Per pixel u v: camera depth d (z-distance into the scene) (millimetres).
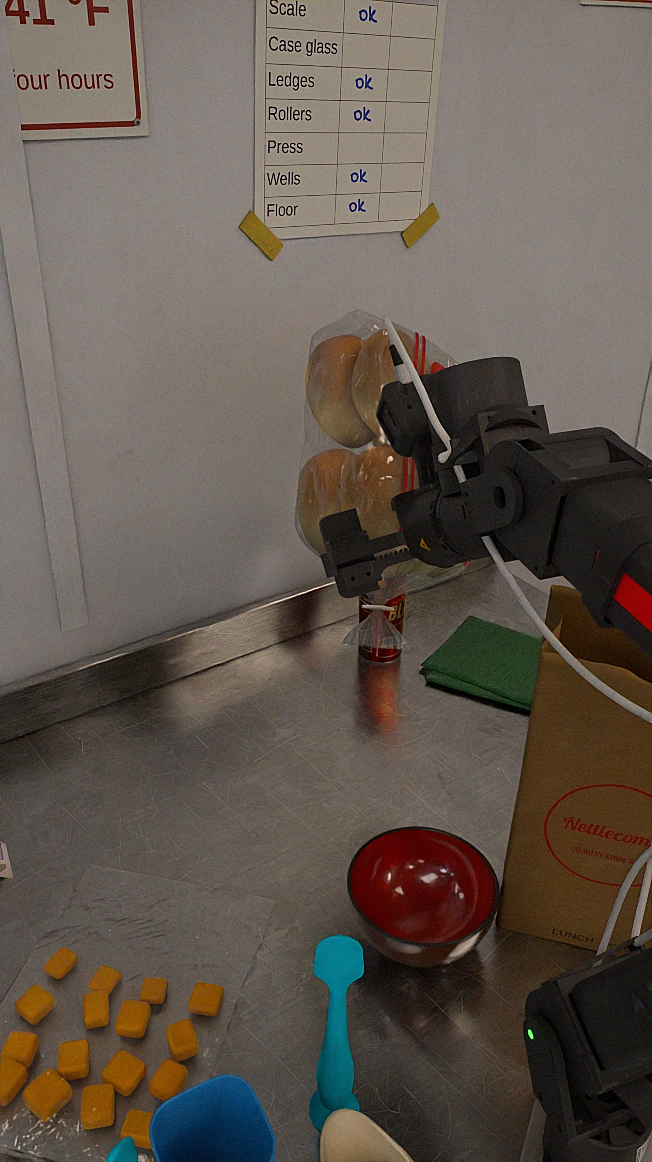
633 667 722
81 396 866
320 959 558
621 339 1281
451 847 781
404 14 887
